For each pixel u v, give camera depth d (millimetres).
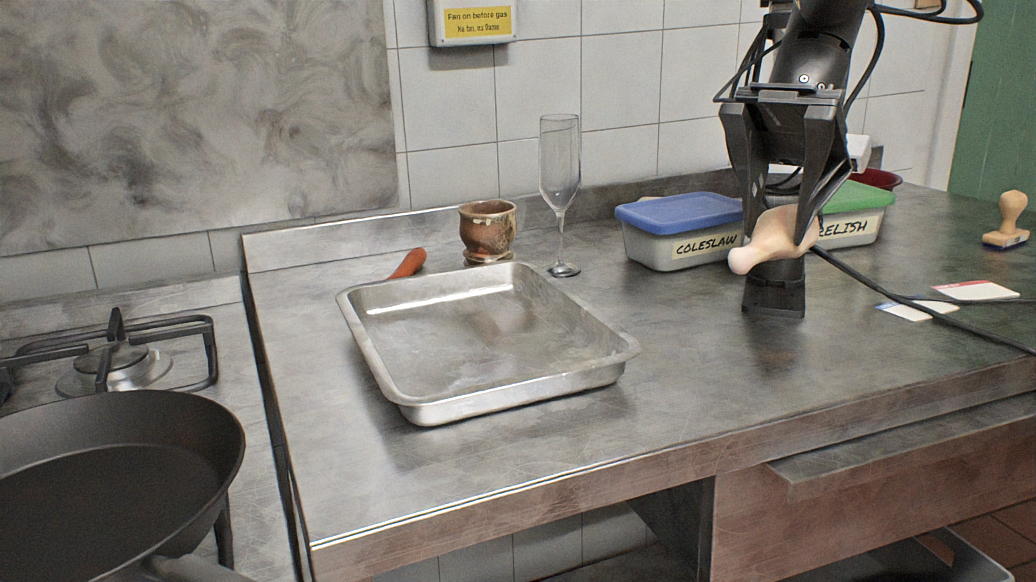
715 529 727
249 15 1032
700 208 1093
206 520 526
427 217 1199
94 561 525
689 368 794
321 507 605
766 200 902
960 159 1609
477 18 1104
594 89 1251
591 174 1299
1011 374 801
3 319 985
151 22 995
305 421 728
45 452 642
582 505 650
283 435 731
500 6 1111
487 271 998
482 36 1115
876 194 1119
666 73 1290
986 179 1654
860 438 755
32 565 526
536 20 1180
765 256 650
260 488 670
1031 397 817
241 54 1043
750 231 684
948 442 753
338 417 731
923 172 1581
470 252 1036
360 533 581
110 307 1025
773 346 835
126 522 562
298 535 1230
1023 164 1678
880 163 1501
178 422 651
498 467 643
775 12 902
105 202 1041
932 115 1541
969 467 835
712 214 1062
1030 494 890
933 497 829
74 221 1035
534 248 1184
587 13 1207
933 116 1543
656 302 962
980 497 858
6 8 940
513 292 1004
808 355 812
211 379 832
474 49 1159
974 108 1578
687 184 1356
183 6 1002
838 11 601
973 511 862
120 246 1069
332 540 572
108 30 982
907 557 1442
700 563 757
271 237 1121
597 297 985
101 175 1029
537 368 804
